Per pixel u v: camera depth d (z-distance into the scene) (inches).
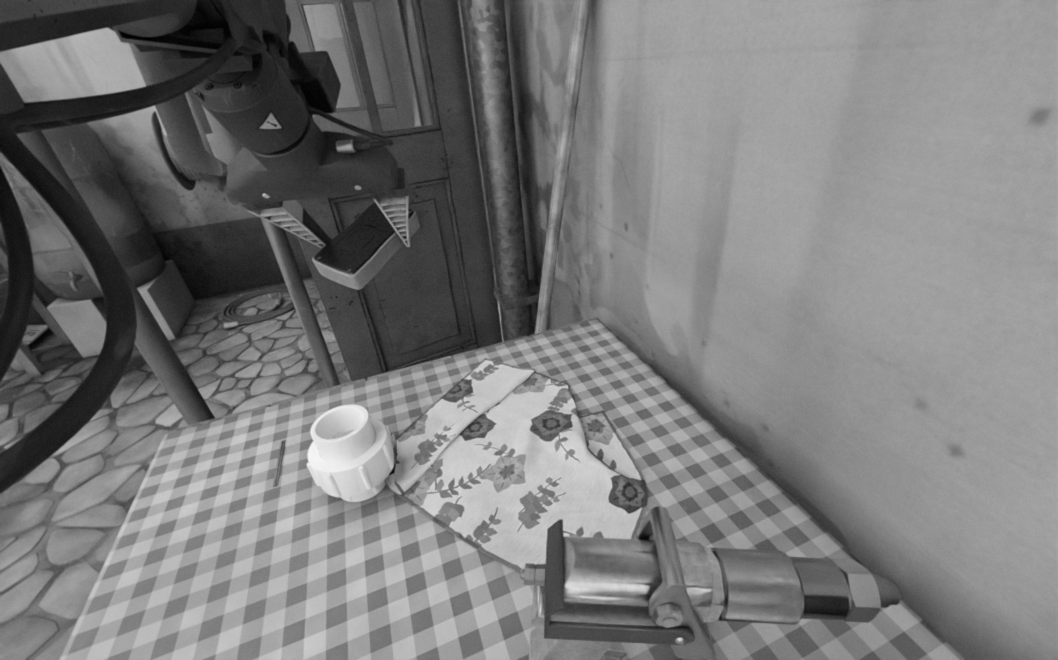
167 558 18.44
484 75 36.72
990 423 13.04
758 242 19.33
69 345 96.58
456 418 24.07
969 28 11.32
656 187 25.10
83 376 85.86
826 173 15.74
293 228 19.41
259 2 11.15
